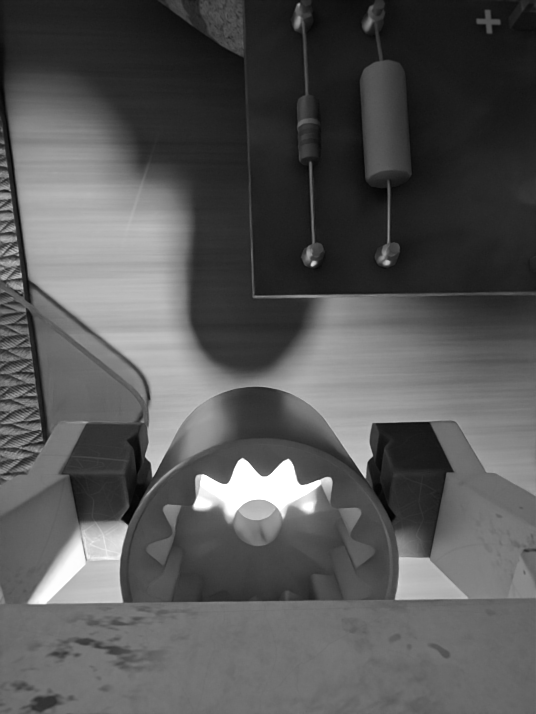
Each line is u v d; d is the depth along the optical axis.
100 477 0.085
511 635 0.050
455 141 0.127
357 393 0.163
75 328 0.157
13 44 0.164
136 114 0.165
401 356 0.166
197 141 0.166
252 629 0.051
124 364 0.158
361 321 0.166
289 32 0.126
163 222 0.163
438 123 0.128
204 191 0.165
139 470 0.101
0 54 0.163
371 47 0.128
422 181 0.126
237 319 0.162
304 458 0.080
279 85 0.125
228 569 0.100
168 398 0.158
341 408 0.162
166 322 0.160
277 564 0.100
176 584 0.087
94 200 0.162
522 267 0.126
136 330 0.159
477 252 0.125
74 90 0.164
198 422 0.102
